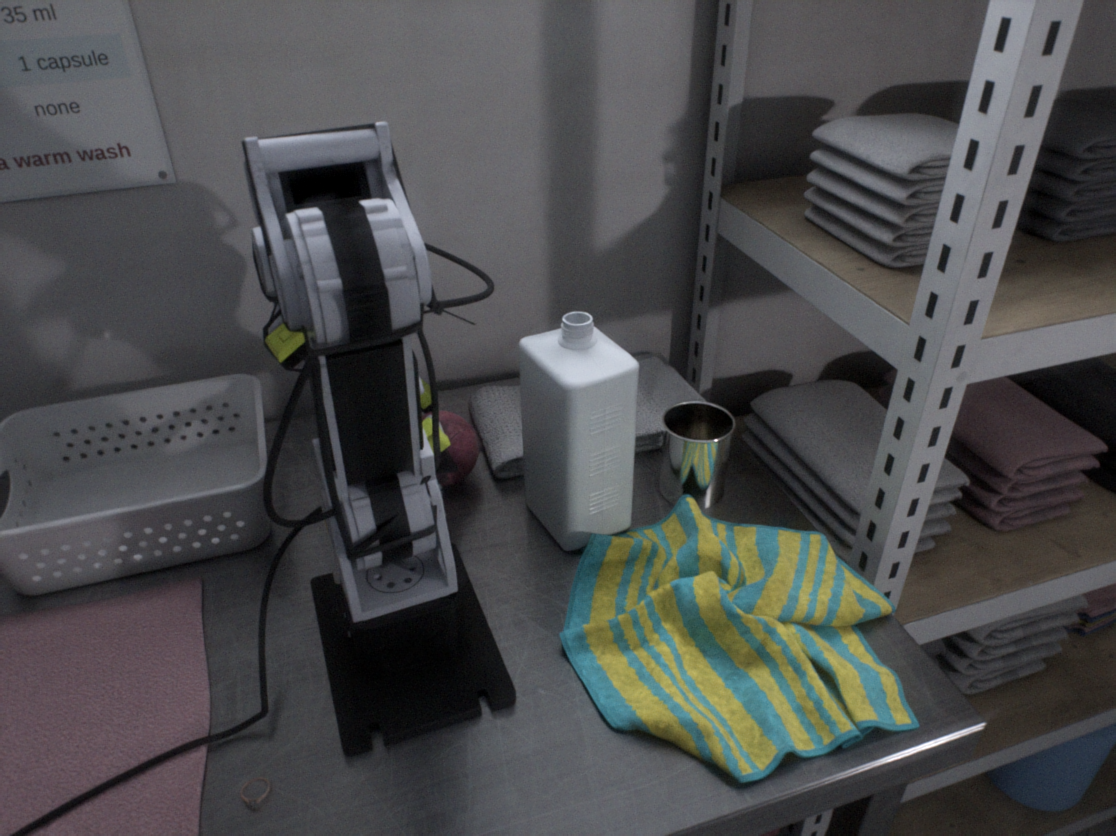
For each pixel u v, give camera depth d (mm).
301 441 898
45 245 778
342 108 798
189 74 741
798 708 609
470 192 884
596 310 1015
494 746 591
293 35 751
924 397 663
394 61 791
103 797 555
